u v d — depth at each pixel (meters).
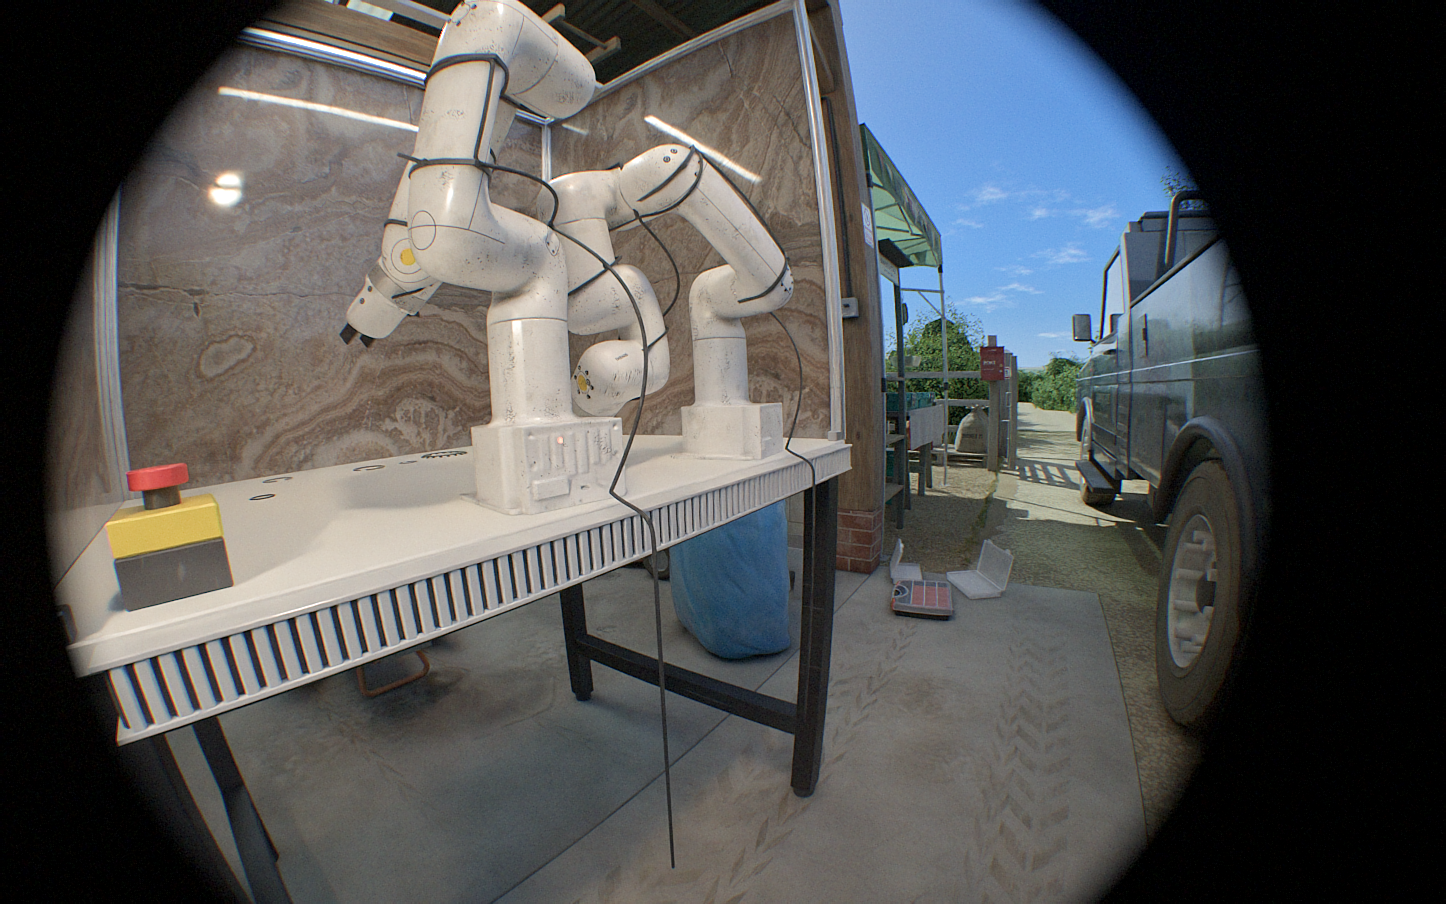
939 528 3.059
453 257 0.370
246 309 0.786
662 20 2.320
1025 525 2.950
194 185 0.664
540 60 0.367
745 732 1.301
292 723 1.281
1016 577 2.142
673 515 0.483
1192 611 1.050
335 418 0.954
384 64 1.579
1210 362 0.878
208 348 0.740
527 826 0.975
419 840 0.905
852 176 2.106
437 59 0.326
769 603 1.661
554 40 0.367
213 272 0.725
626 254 1.179
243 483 0.764
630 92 1.084
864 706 1.356
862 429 2.324
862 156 2.168
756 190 0.940
